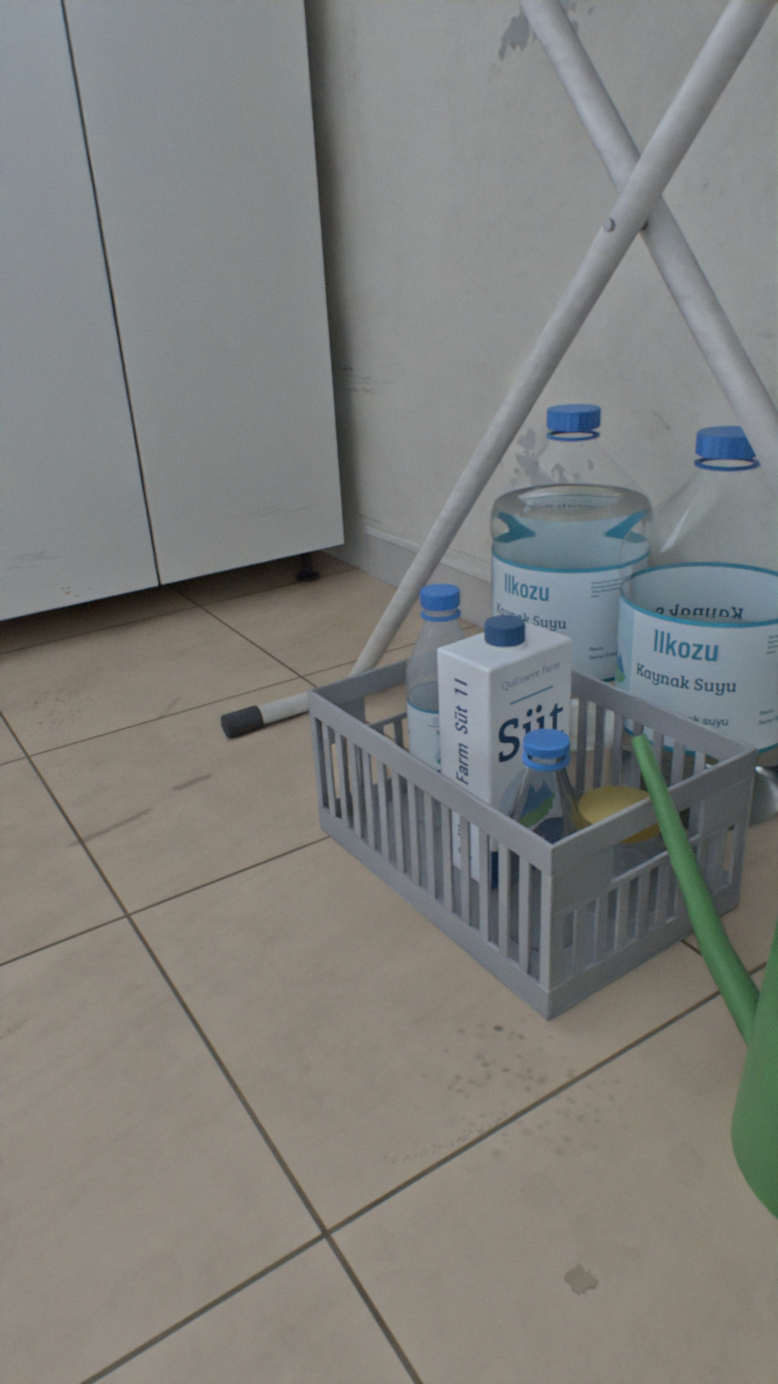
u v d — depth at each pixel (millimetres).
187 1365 455
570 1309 470
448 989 672
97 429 1217
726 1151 545
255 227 1240
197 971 702
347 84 1237
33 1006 678
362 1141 562
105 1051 636
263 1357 457
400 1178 539
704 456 750
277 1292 484
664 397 938
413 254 1215
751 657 752
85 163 1111
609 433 1012
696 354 893
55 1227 523
